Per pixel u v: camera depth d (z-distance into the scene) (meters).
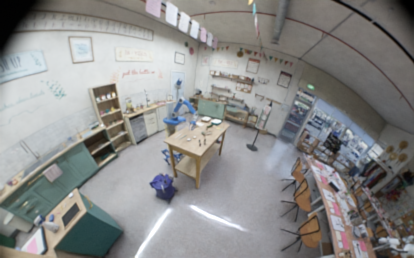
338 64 1.216
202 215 1.523
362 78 0.920
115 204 1.242
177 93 1.548
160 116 2.914
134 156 2.169
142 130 2.505
